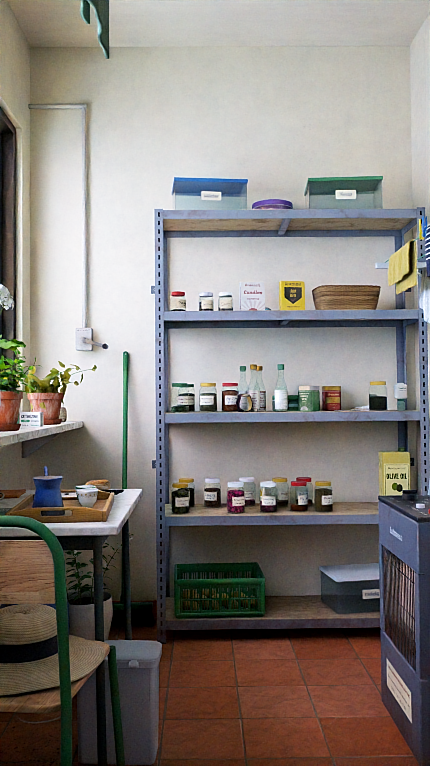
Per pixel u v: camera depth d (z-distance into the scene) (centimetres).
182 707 238.4
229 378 341.2
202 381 341.0
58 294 341.5
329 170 345.0
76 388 340.2
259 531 339.1
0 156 321.7
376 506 323.7
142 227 343.0
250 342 341.9
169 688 254.1
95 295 341.7
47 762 202.9
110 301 341.7
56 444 339.2
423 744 185.7
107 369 340.6
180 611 302.3
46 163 343.4
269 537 339.1
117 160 343.9
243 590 303.9
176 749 209.7
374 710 234.8
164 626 300.0
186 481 325.3
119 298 341.8
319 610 312.4
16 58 319.5
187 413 303.2
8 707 137.8
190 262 342.7
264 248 343.4
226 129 345.0
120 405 340.2
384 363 342.4
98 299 341.6
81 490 203.4
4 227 323.1
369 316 305.4
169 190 343.7
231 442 340.3
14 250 324.5
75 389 340.1
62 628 133.6
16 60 319.5
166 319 304.3
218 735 218.2
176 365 341.1
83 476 338.9
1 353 320.7
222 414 303.3
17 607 163.1
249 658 282.4
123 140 344.2
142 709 200.1
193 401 325.6
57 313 341.2
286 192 344.4
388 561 219.7
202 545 338.6
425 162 324.6
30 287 341.4
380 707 237.0
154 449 339.7
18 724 226.8
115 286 341.9
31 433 237.0
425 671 186.3
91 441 339.5
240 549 338.7
